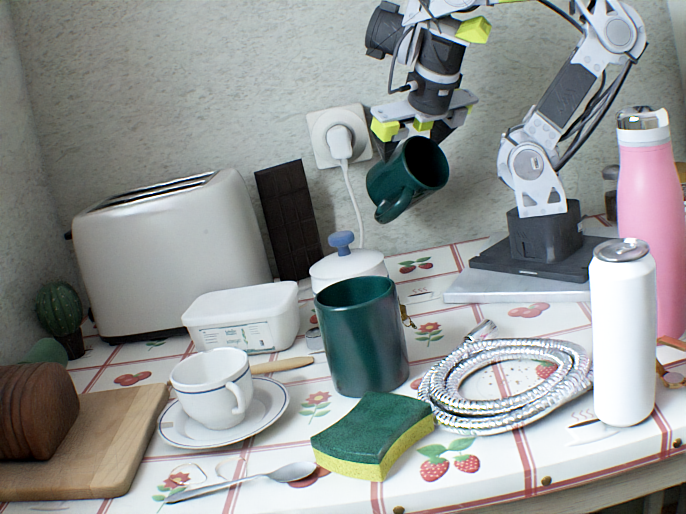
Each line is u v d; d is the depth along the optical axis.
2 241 0.896
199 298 0.849
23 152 0.993
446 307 0.793
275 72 0.984
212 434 0.623
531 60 0.938
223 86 0.997
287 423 0.624
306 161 1.019
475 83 0.959
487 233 1.022
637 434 0.457
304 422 0.619
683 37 0.816
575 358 0.548
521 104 0.960
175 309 0.882
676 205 0.525
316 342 0.766
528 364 0.615
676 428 0.445
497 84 0.955
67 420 0.660
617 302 0.440
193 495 0.528
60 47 1.000
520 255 0.815
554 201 0.789
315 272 0.818
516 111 0.964
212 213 0.849
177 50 0.987
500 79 0.952
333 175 1.021
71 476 0.568
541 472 0.464
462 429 0.526
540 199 0.769
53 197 1.075
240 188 0.911
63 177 1.063
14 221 0.938
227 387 0.598
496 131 0.976
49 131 1.043
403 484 0.492
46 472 0.581
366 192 1.023
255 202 1.045
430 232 1.031
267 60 0.980
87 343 0.953
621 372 0.454
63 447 0.625
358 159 0.992
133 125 1.027
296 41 0.967
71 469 0.580
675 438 0.447
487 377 0.614
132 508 0.531
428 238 1.034
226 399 0.605
